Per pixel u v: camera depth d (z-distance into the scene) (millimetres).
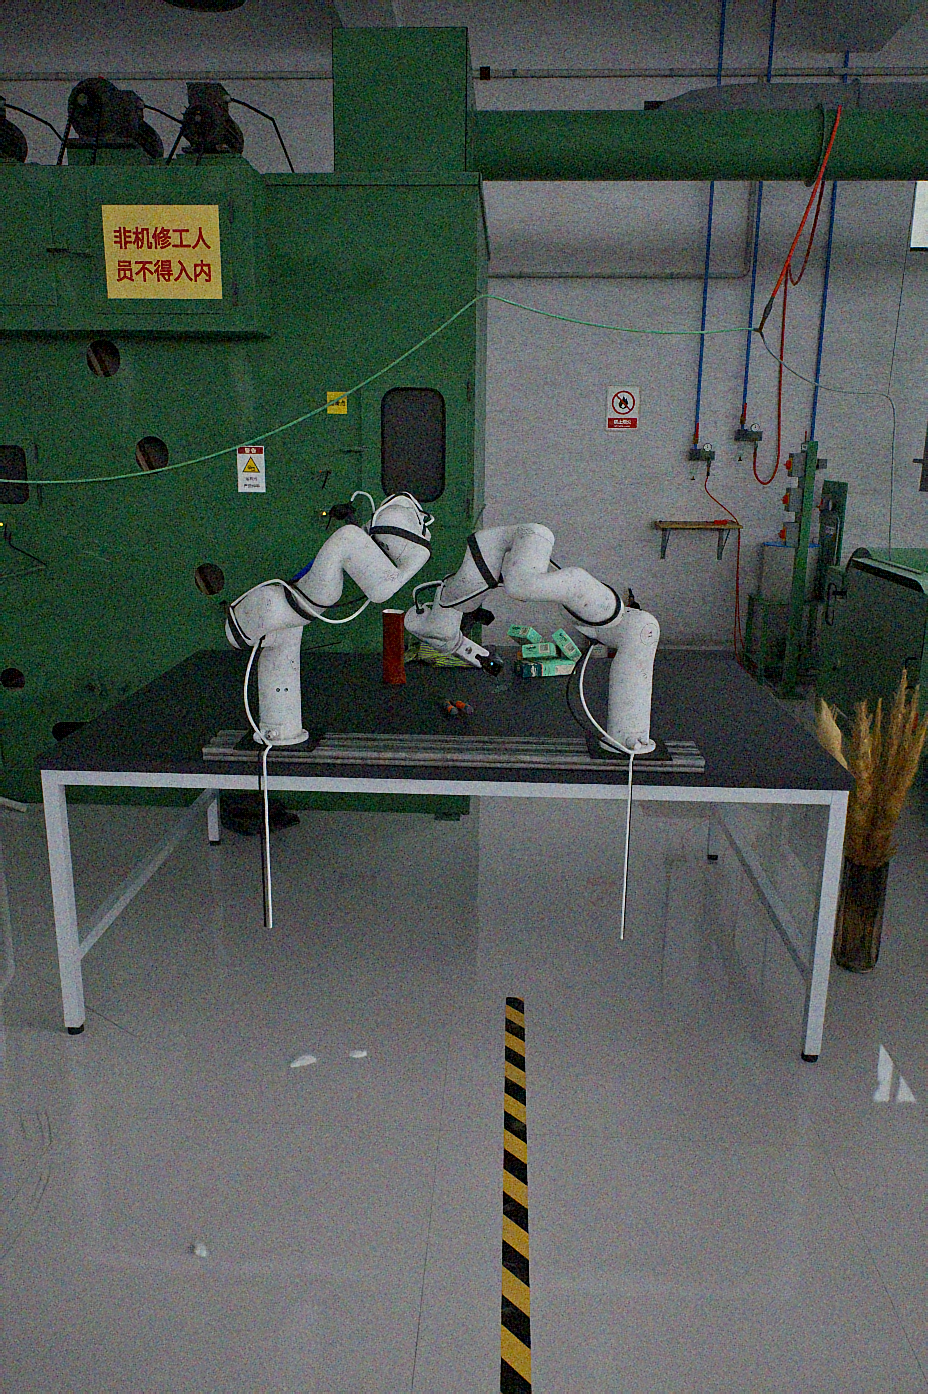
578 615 2190
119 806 4070
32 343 3662
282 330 3609
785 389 6301
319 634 3871
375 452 3685
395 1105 2248
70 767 2320
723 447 6403
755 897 3308
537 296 6241
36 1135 2139
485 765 2283
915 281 6115
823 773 2270
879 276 6119
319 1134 2151
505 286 6236
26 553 3826
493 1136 2151
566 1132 2166
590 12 5855
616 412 6378
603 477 6484
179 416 3699
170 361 3654
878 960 2909
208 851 3632
